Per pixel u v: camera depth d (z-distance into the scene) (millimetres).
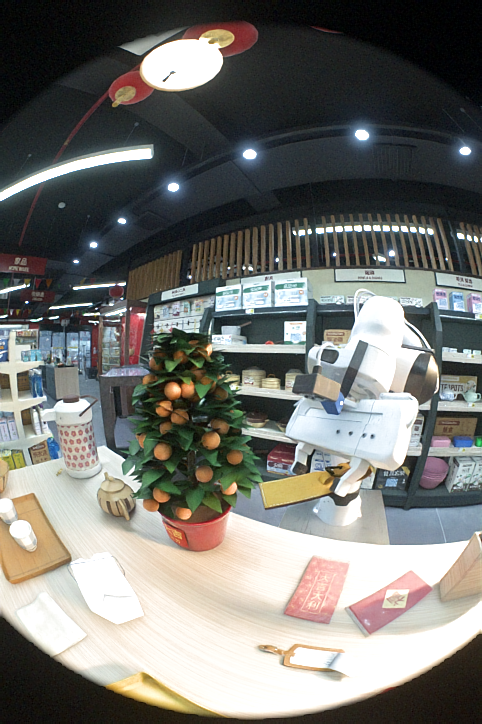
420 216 1346
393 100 429
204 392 359
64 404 594
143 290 3084
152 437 330
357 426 243
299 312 1748
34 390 1241
